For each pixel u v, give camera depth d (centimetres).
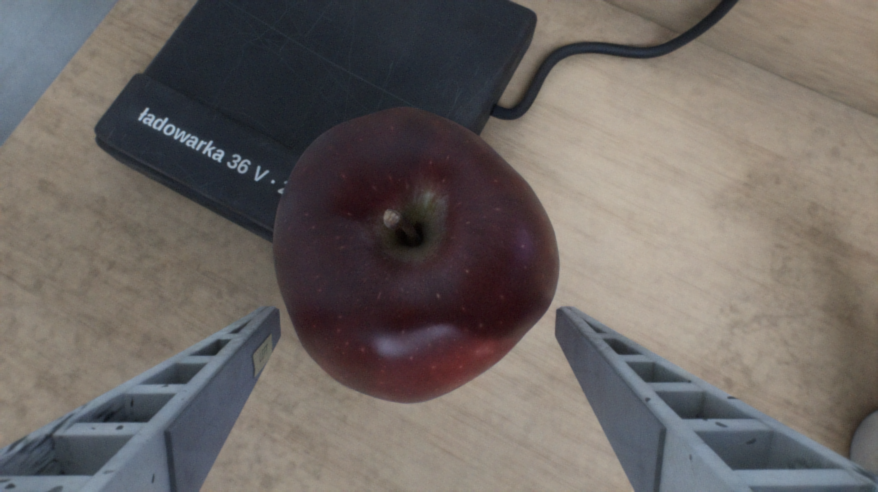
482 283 12.6
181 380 11.2
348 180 12.9
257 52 27.7
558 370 25.9
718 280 27.0
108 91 29.9
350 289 12.4
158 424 8.6
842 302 26.7
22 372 26.0
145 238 27.7
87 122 29.5
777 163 28.6
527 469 24.8
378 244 13.2
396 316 12.3
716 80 29.9
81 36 37.7
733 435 8.6
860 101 28.8
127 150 24.8
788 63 28.9
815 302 26.7
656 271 27.1
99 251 27.6
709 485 7.4
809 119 29.3
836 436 25.1
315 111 26.8
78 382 25.9
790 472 7.4
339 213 12.9
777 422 8.8
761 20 27.4
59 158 28.9
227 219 28.0
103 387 25.8
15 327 26.6
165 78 27.3
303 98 27.0
